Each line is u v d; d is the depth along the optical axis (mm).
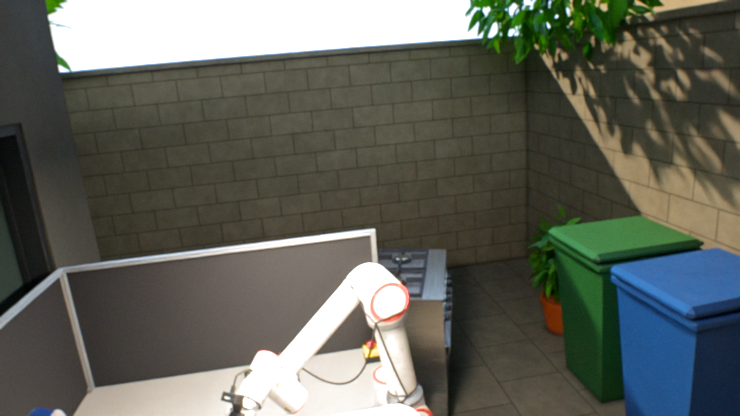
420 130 4963
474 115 5013
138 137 4572
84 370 2073
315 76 4690
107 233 4726
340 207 5020
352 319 2229
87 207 2469
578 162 4248
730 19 2597
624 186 3666
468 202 5218
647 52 3258
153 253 4838
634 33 3359
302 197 4937
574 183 4349
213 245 4911
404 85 4837
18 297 1985
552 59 4469
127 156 4595
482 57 4890
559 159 4557
